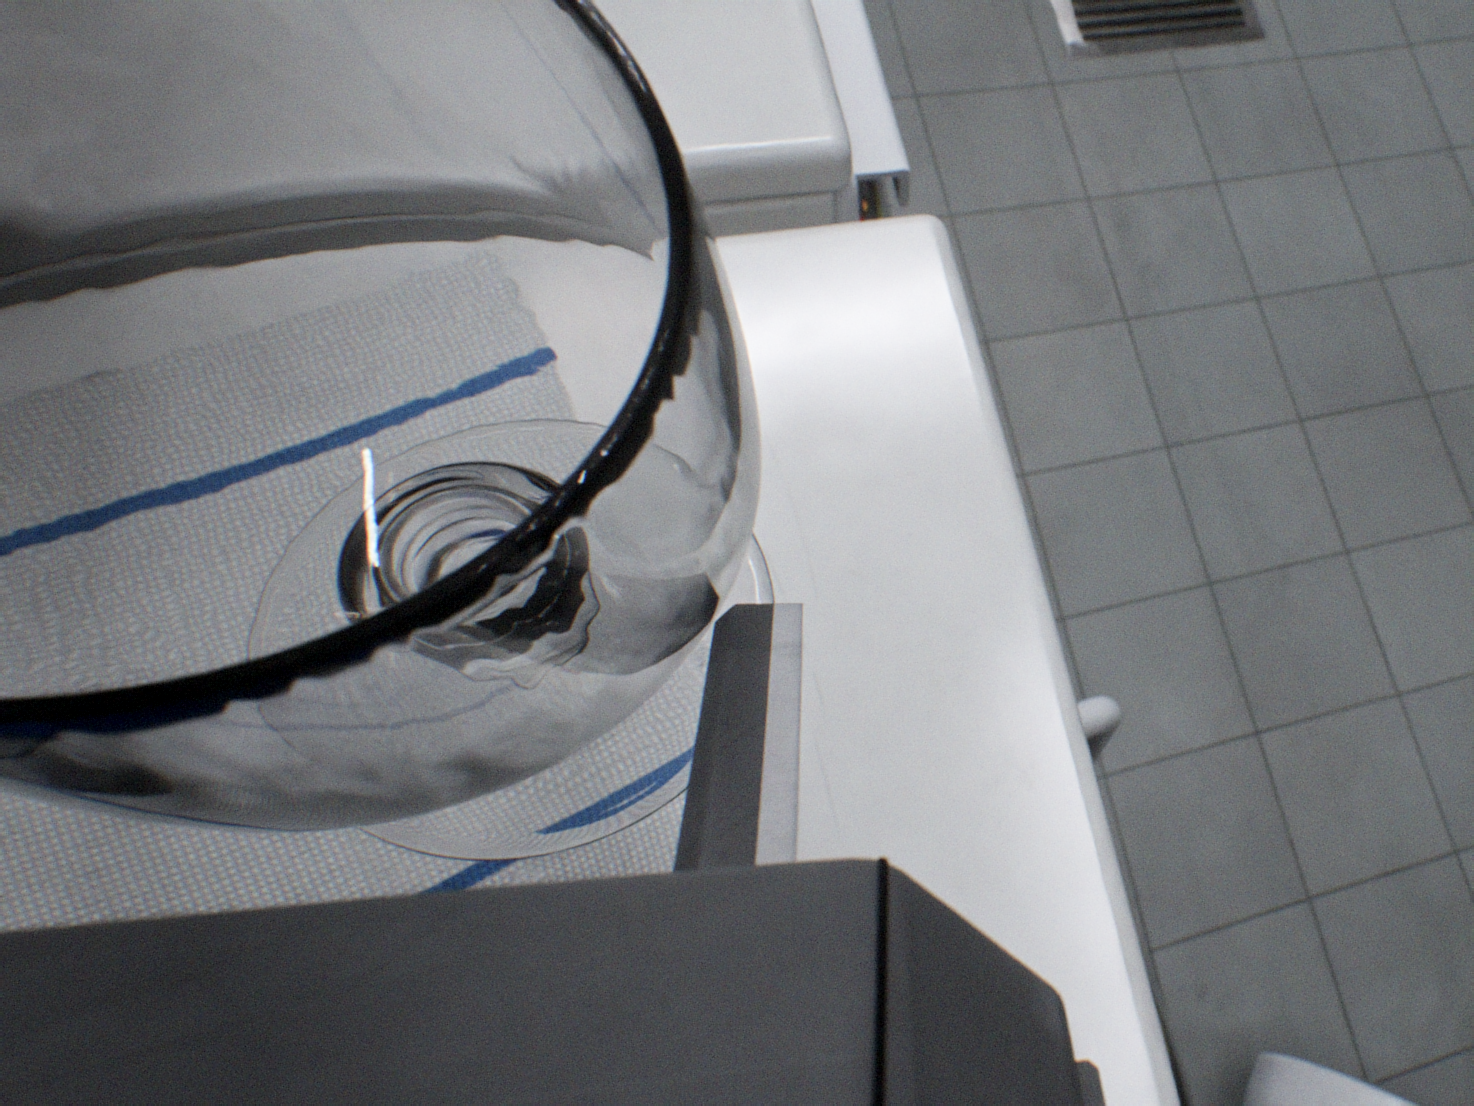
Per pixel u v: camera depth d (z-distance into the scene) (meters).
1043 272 1.355
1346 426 1.364
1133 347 1.344
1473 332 1.446
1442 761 1.244
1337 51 1.559
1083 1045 0.296
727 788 0.113
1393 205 1.490
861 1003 0.079
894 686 0.316
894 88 1.401
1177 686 1.214
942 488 0.338
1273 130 1.494
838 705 0.312
